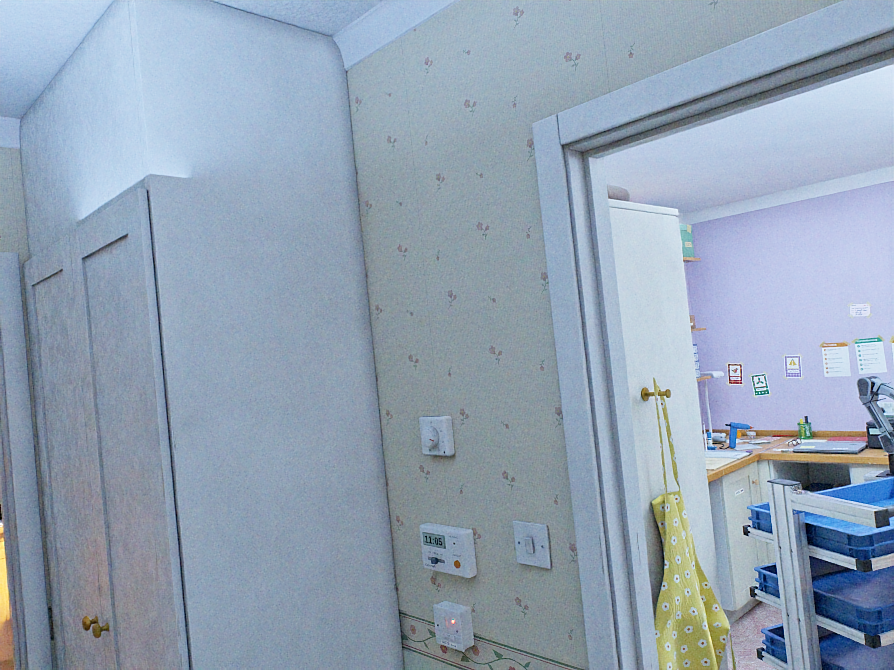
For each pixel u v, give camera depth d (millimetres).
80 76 1626
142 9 1384
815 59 963
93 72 1561
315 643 1525
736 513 3825
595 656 1266
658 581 1620
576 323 1258
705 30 1072
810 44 954
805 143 3248
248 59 1541
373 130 1669
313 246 1616
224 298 1450
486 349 1440
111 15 1464
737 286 4674
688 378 1812
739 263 4656
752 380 4632
